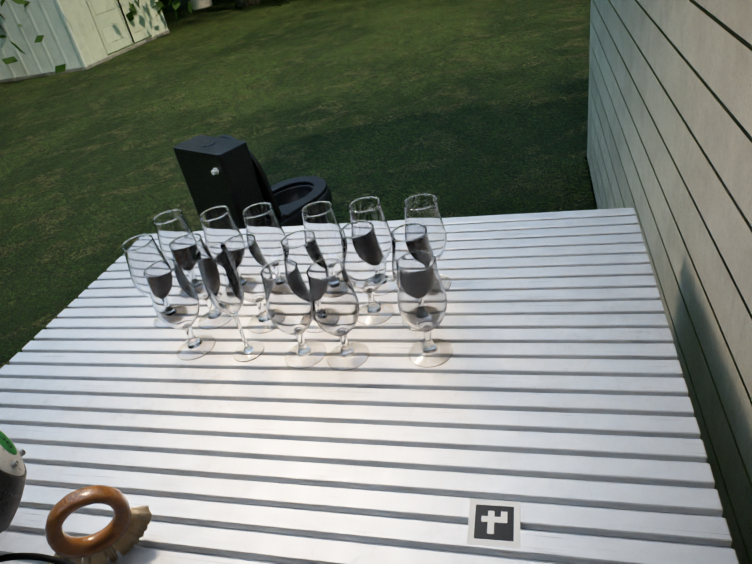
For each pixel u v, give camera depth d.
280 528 0.742
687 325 1.278
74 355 1.153
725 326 1.017
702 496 0.678
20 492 0.419
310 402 0.935
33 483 0.893
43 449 0.941
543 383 0.871
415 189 3.727
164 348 1.119
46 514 0.827
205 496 0.808
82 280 3.475
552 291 1.056
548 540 0.666
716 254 1.057
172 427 0.931
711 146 1.070
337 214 3.620
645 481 0.714
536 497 0.716
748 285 0.900
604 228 1.203
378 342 1.033
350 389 0.933
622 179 2.181
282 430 0.884
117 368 1.091
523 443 0.786
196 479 0.833
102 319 1.250
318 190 2.901
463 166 3.897
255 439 0.878
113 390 1.038
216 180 2.483
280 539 0.728
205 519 0.772
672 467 0.717
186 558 0.728
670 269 1.428
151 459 0.881
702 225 1.142
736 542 0.989
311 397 0.933
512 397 0.858
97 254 3.747
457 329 1.012
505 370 0.909
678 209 1.332
